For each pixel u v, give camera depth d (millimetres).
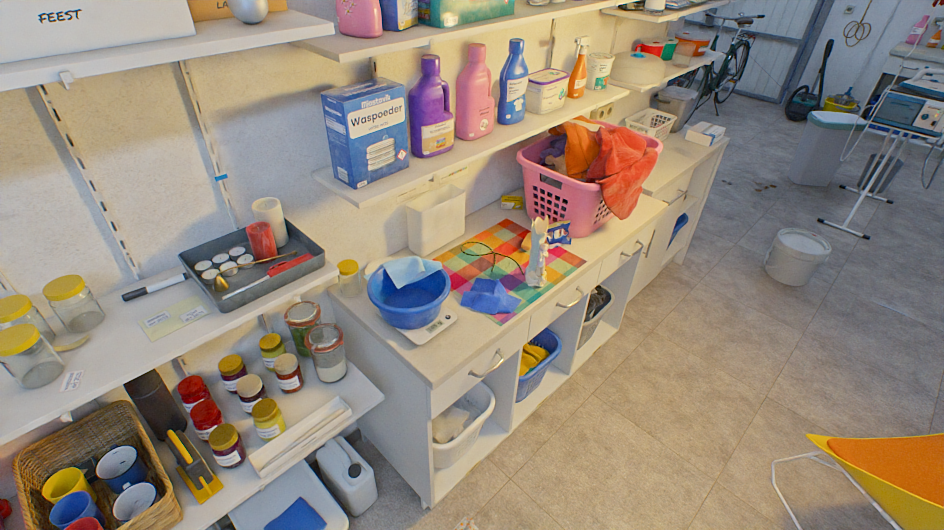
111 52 621
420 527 1837
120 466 1187
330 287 1589
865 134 5032
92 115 938
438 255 1744
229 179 1192
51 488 1075
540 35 1795
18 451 1119
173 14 673
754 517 1894
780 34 5545
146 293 1088
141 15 648
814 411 2298
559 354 2299
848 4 5030
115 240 1068
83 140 945
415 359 1352
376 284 1457
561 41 1903
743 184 4142
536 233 1499
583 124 1849
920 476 1650
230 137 1148
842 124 3769
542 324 1724
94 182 980
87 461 1190
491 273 1666
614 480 2003
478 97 1450
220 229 1234
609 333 2548
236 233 1229
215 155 1130
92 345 968
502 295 1556
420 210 1753
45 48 594
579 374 2446
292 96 1212
